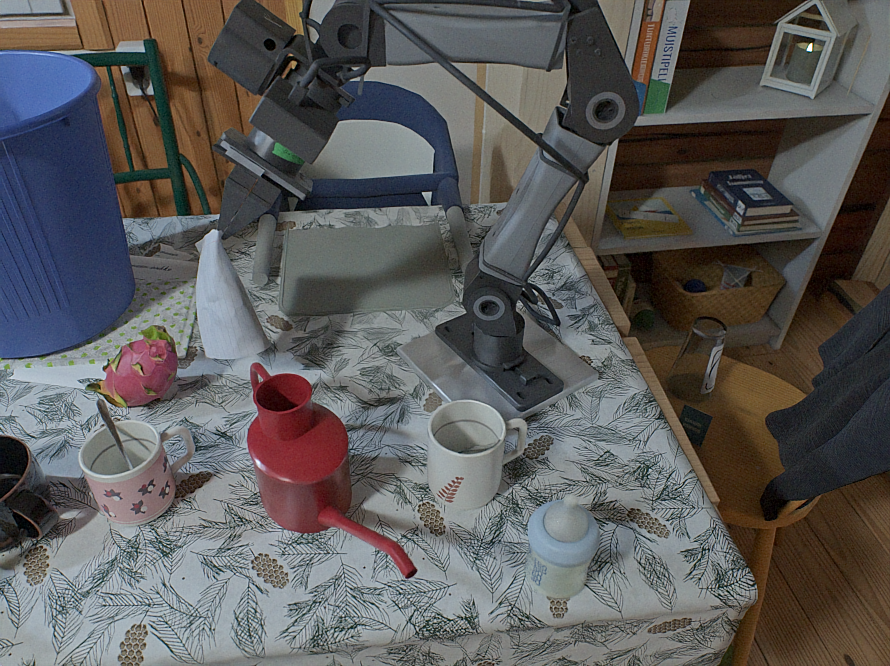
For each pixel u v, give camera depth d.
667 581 0.704
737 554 0.731
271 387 0.738
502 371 0.909
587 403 0.902
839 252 2.399
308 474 0.689
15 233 0.810
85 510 0.760
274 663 0.683
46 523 0.702
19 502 0.695
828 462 1.021
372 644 0.670
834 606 1.512
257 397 0.719
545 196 0.754
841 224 2.302
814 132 1.894
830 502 1.724
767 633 1.462
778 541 1.610
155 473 0.721
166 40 1.707
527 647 0.723
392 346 0.980
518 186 0.790
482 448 0.726
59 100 0.963
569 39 0.640
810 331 2.239
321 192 1.272
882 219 2.205
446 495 0.757
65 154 0.814
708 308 2.039
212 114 1.838
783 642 1.448
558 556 0.643
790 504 1.111
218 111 1.836
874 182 2.218
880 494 1.746
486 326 0.858
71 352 0.948
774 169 2.076
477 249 1.175
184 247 1.159
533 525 0.663
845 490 1.754
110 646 0.642
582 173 0.714
